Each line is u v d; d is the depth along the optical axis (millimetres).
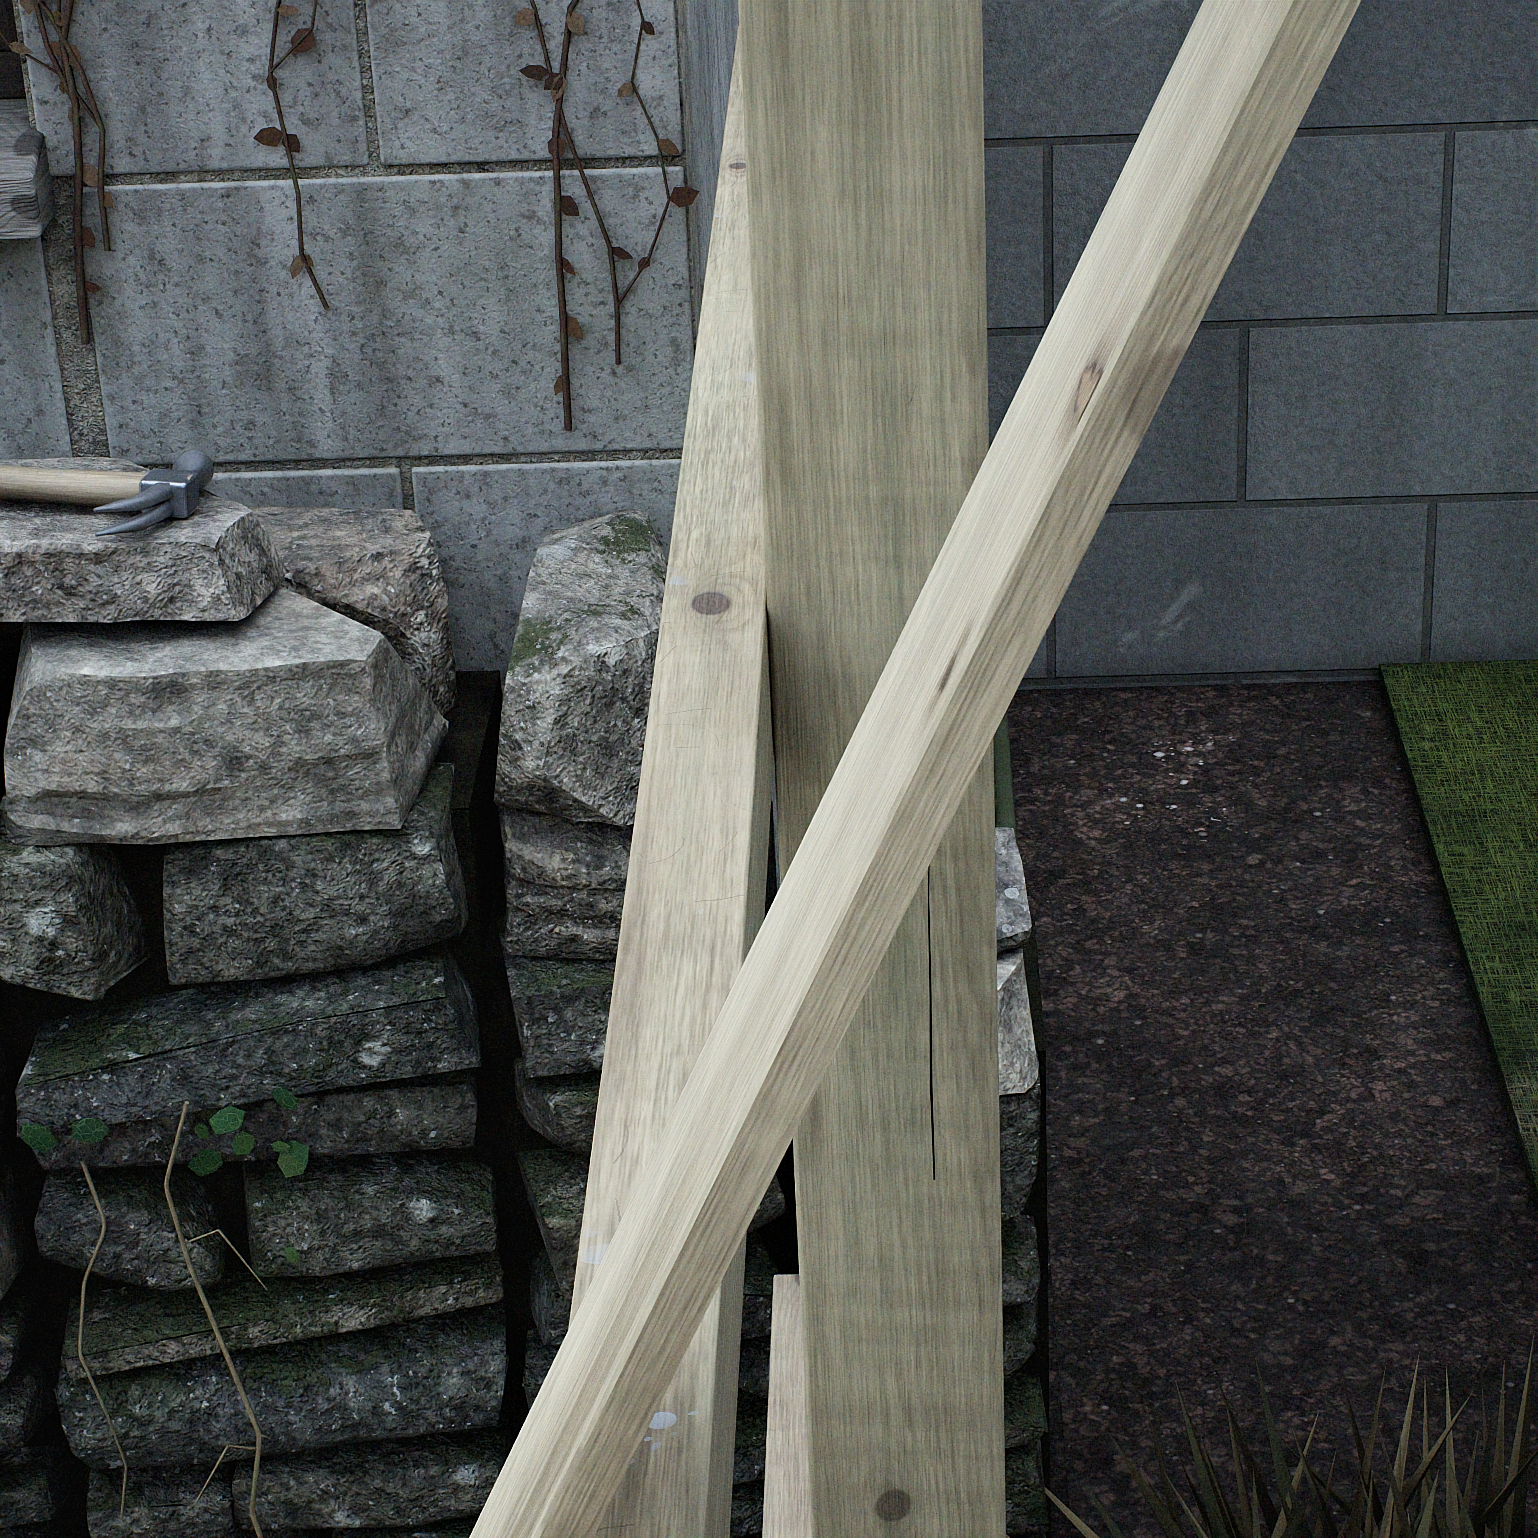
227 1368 2532
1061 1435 2934
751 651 1504
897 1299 1713
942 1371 1732
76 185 2482
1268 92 723
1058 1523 2833
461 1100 2444
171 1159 2419
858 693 1561
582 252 2505
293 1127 2445
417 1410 2533
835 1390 1739
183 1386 2526
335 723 2319
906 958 1623
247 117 2466
